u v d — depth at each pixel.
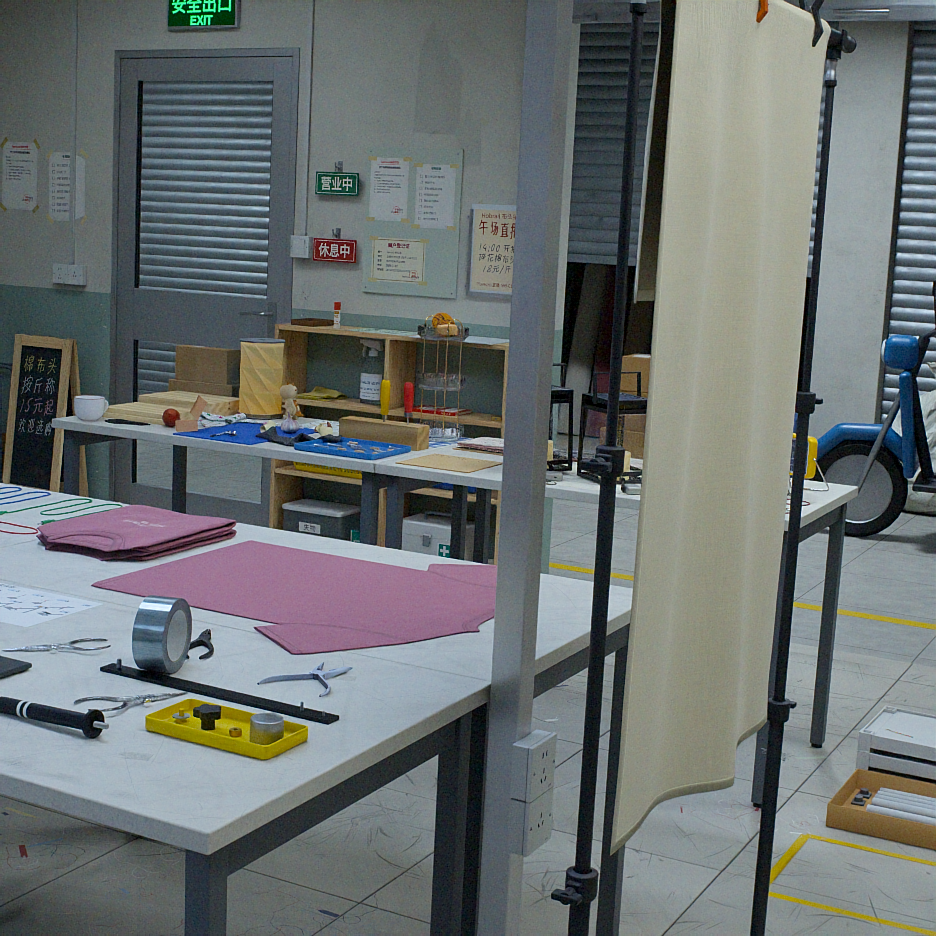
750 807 3.893
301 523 6.044
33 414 6.632
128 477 6.695
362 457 4.317
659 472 1.841
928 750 3.972
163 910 3.162
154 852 3.444
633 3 1.639
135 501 6.694
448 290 5.821
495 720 2.288
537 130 2.137
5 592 2.680
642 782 1.948
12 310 6.898
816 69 2.220
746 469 2.061
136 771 1.871
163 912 3.153
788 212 2.197
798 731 4.507
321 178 6.009
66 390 6.543
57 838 3.487
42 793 1.813
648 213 1.831
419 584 2.875
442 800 2.309
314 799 1.948
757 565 2.283
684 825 3.756
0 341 6.957
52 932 3.038
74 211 6.647
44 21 6.606
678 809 3.858
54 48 6.598
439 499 5.964
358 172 5.954
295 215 6.116
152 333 6.534
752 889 3.404
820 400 2.448
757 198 2.003
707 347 1.985
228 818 1.742
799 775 4.141
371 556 3.109
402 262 5.900
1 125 6.795
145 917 3.126
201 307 6.394
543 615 2.712
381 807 3.778
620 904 3.005
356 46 5.888
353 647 2.442
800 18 2.115
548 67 2.118
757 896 2.557
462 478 4.138
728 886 3.415
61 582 2.772
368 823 3.674
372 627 2.561
